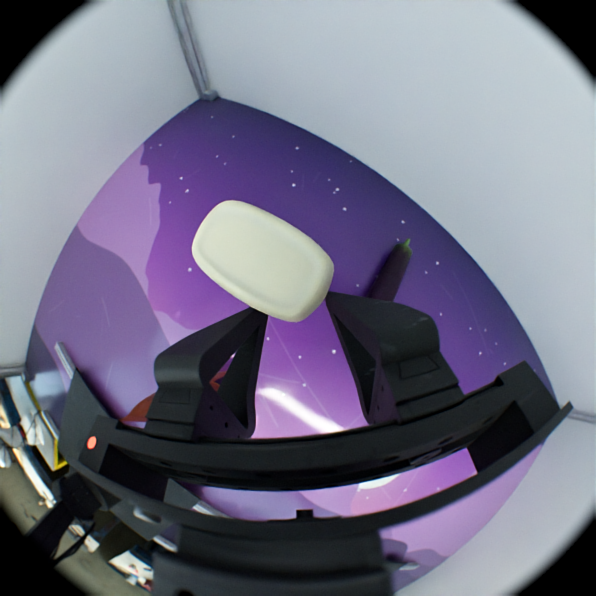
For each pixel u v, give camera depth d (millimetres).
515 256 262
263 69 260
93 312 314
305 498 292
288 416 313
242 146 369
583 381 192
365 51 152
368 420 78
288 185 360
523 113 86
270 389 317
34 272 255
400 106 213
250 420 85
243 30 168
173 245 338
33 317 288
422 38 91
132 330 316
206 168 360
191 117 380
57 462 397
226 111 384
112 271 326
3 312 166
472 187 244
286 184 360
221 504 280
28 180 133
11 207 117
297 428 311
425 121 209
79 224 334
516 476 295
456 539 261
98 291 320
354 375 91
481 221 279
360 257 349
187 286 331
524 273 265
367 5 74
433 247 359
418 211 367
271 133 376
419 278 350
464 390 329
